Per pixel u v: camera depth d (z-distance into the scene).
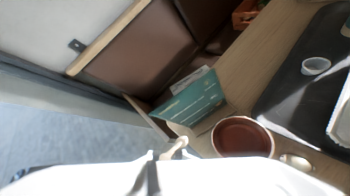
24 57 0.399
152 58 0.632
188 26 0.675
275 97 0.237
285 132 0.201
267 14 0.346
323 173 0.171
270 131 0.219
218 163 0.102
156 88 0.746
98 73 0.520
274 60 0.276
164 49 0.647
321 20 0.268
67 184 0.074
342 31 0.236
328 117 0.192
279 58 0.273
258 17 0.355
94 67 0.501
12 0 0.331
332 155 0.163
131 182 0.076
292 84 0.235
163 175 0.084
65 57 0.464
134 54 0.569
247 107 0.254
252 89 0.267
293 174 0.082
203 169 0.092
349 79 0.191
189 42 0.721
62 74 0.486
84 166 0.095
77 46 0.465
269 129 0.205
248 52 0.315
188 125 0.251
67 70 0.451
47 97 0.496
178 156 0.139
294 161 0.176
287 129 0.207
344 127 0.179
